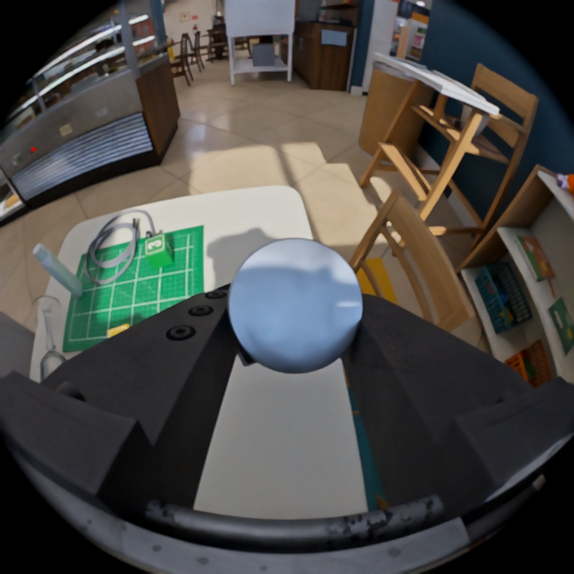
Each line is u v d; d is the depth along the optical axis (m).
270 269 0.070
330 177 1.334
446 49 0.786
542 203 0.573
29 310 0.840
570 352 0.421
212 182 1.296
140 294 0.367
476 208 1.075
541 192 0.520
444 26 0.673
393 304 0.084
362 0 1.221
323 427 0.280
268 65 2.329
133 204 1.220
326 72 2.119
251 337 0.067
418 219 0.372
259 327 0.068
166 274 0.388
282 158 1.427
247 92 2.232
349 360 0.081
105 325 0.335
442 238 1.131
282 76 2.704
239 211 0.468
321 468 0.251
